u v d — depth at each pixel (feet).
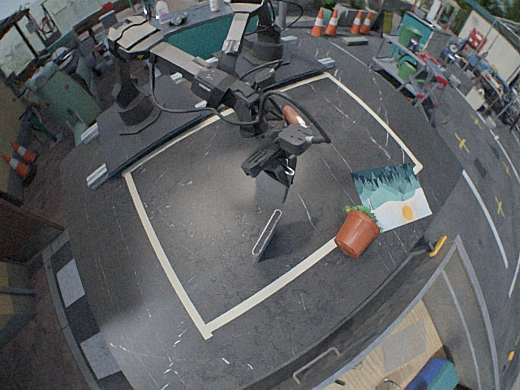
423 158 2.087
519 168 5.725
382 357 2.332
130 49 0.917
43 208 4.982
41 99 2.815
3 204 2.349
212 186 1.960
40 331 3.684
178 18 2.916
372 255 1.746
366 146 2.107
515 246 4.262
